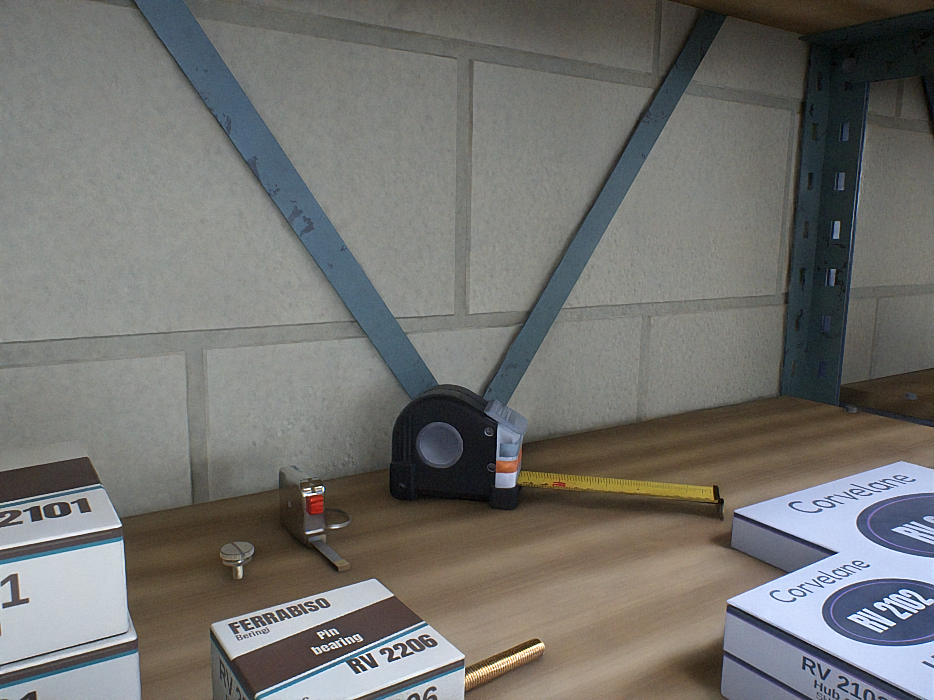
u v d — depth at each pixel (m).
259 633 0.230
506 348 0.610
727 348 0.767
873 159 0.864
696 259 0.721
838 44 0.761
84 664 0.199
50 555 0.193
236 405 0.494
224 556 0.367
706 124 0.700
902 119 0.890
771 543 0.399
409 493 0.478
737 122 0.724
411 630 0.233
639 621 0.341
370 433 0.552
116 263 0.442
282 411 0.512
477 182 0.571
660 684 0.295
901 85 0.877
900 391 0.834
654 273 0.692
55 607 0.195
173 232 0.457
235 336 0.489
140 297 0.452
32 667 0.193
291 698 0.199
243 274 0.484
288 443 0.518
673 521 0.457
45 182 0.416
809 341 0.828
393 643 0.226
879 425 0.688
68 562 0.195
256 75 0.470
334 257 0.509
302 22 0.484
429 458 0.475
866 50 0.750
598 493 0.502
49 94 0.411
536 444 0.611
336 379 0.531
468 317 0.588
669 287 0.705
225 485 0.497
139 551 0.404
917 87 0.892
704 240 0.723
